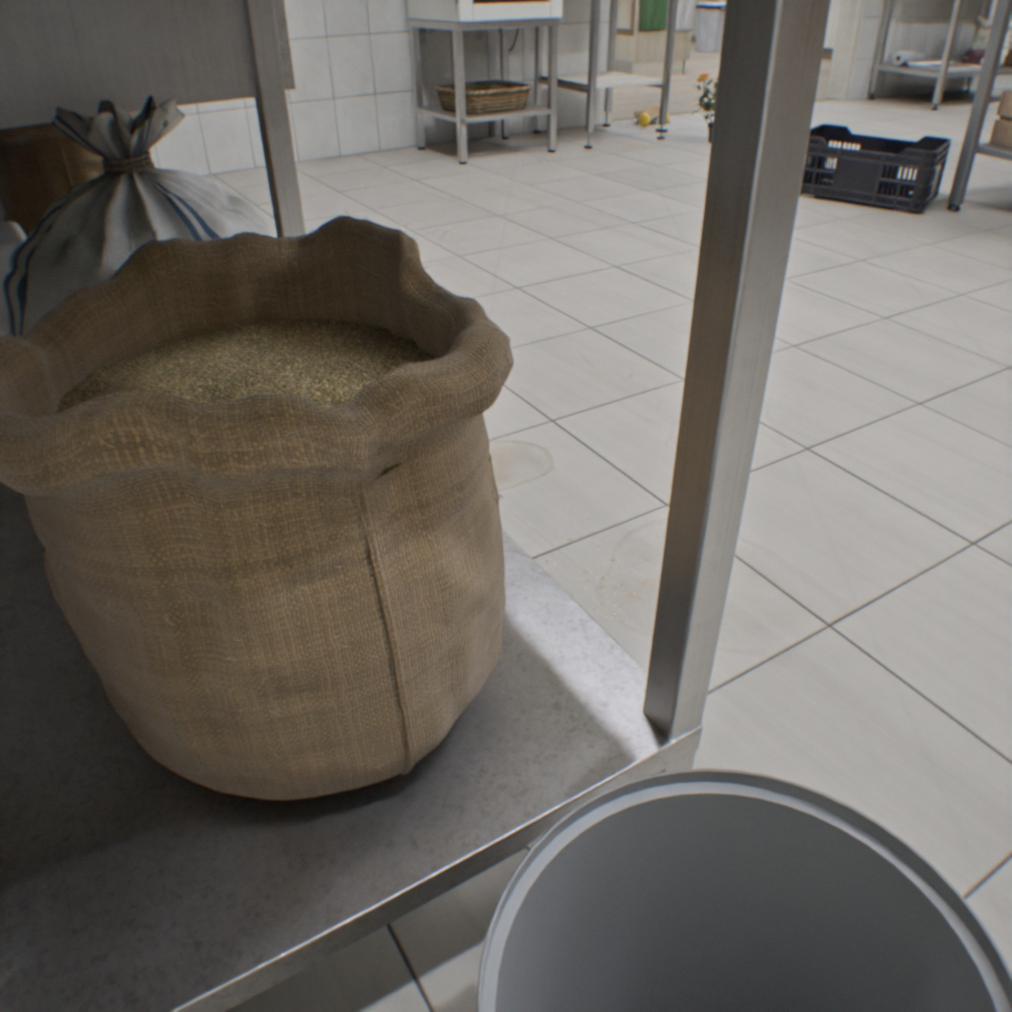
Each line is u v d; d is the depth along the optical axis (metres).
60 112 0.791
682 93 5.362
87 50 0.916
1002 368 1.693
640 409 1.545
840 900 0.504
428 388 0.431
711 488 0.488
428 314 0.564
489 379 0.461
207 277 0.608
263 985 0.492
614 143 3.822
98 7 0.900
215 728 0.500
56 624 0.740
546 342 1.818
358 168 3.417
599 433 1.469
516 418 1.520
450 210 2.797
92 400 0.356
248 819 0.569
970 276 2.197
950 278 2.180
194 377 0.555
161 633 0.451
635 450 1.418
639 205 2.829
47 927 0.499
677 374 1.672
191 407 0.367
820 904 0.518
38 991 0.465
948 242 2.468
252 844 0.552
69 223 0.775
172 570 0.429
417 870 0.536
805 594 1.093
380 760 0.542
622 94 5.316
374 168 3.413
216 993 0.470
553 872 0.479
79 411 0.353
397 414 0.425
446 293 0.561
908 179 2.989
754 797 0.505
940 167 2.808
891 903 0.470
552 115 3.541
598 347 1.792
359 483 0.442
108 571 0.434
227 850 0.548
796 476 1.342
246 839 0.555
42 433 0.358
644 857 0.534
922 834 0.786
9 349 0.488
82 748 0.621
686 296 2.057
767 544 1.188
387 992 0.671
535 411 1.543
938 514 1.245
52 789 0.588
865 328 1.877
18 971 0.475
